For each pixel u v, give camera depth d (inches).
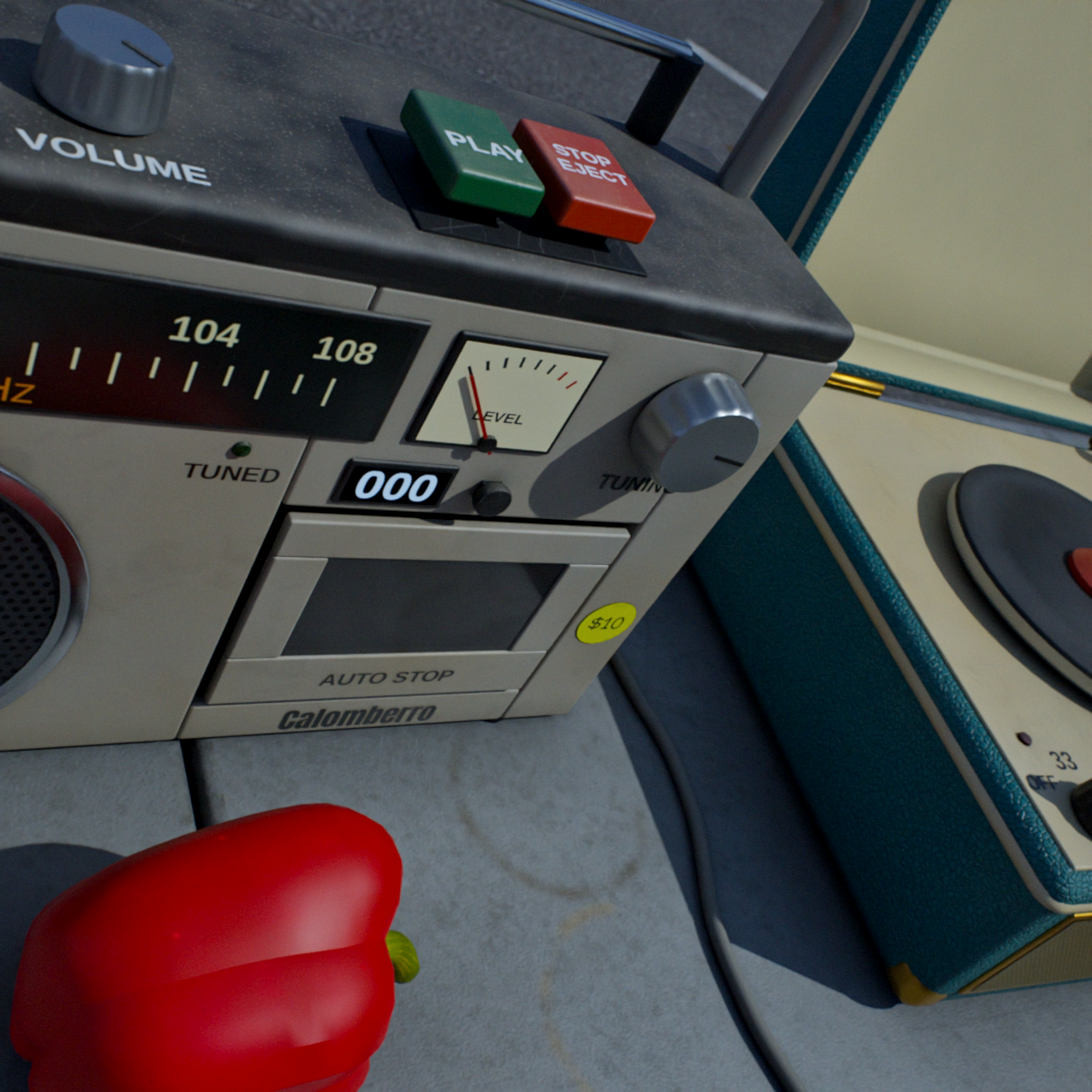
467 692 16.18
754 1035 15.41
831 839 18.00
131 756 14.16
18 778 13.32
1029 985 17.60
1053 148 22.67
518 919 15.10
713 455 12.99
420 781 15.88
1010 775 15.76
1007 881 15.35
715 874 17.19
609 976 15.15
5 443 10.01
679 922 16.27
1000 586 18.08
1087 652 17.91
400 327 10.59
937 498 20.31
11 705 12.70
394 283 10.24
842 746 17.99
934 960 16.20
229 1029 9.97
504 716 17.07
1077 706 17.68
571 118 13.66
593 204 10.84
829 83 19.61
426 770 16.06
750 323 12.41
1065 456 24.42
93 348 9.54
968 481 20.10
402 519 12.81
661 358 12.34
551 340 11.53
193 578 12.23
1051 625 17.97
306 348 10.37
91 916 10.18
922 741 16.72
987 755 15.93
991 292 24.48
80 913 10.26
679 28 160.43
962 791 16.07
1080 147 22.89
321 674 14.32
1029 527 19.96
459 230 10.44
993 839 15.59
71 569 11.32
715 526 21.03
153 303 9.43
